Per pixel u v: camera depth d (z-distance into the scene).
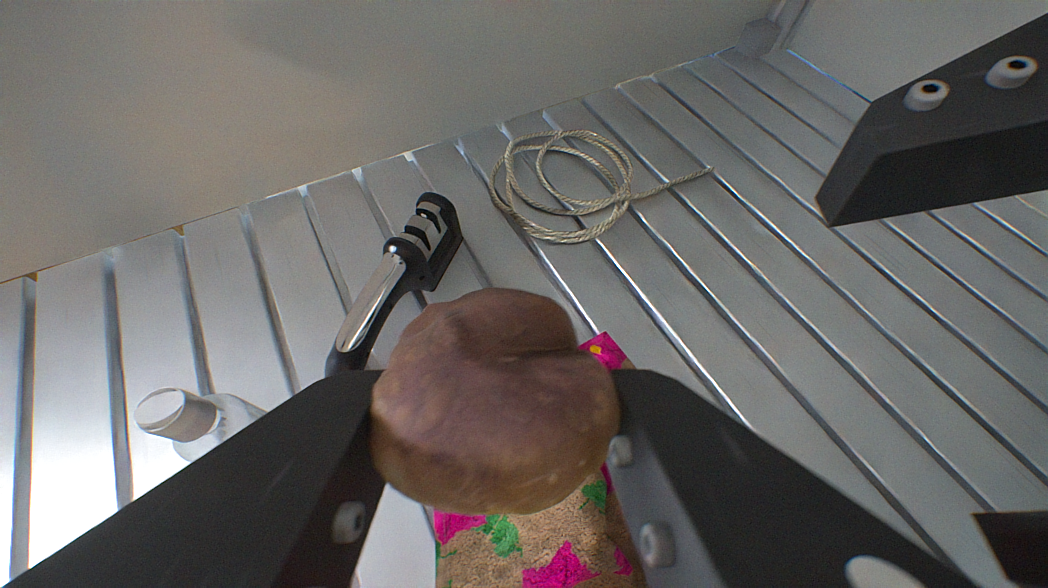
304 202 0.436
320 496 0.059
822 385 0.341
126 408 0.309
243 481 0.062
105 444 0.295
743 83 0.563
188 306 0.358
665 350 0.352
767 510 0.059
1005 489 0.305
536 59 0.455
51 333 0.337
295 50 0.333
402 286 0.320
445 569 0.218
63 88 0.282
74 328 0.340
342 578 0.068
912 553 0.053
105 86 0.292
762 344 0.358
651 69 0.560
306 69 0.348
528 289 0.378
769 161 0.483
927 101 0.080
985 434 0.325
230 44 0.309
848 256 0.413
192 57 0.304
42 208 0.331
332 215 0.413
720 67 0.581
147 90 0.306
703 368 0.345
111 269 0.381
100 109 0.301
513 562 0.212
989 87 0.080
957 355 0.361
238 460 0.066
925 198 0.093
